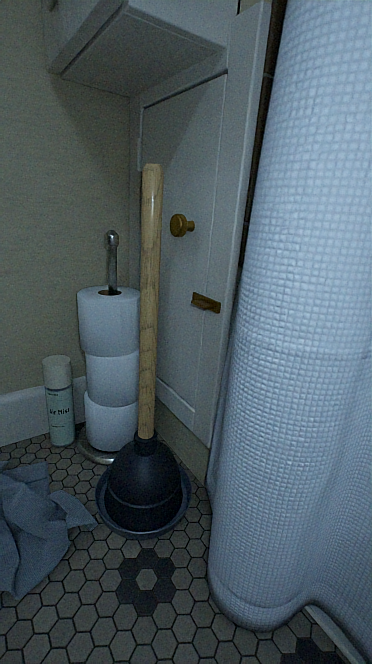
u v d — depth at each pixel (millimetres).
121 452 515
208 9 334
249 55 333
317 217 206
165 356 594
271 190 221
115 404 582
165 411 660
